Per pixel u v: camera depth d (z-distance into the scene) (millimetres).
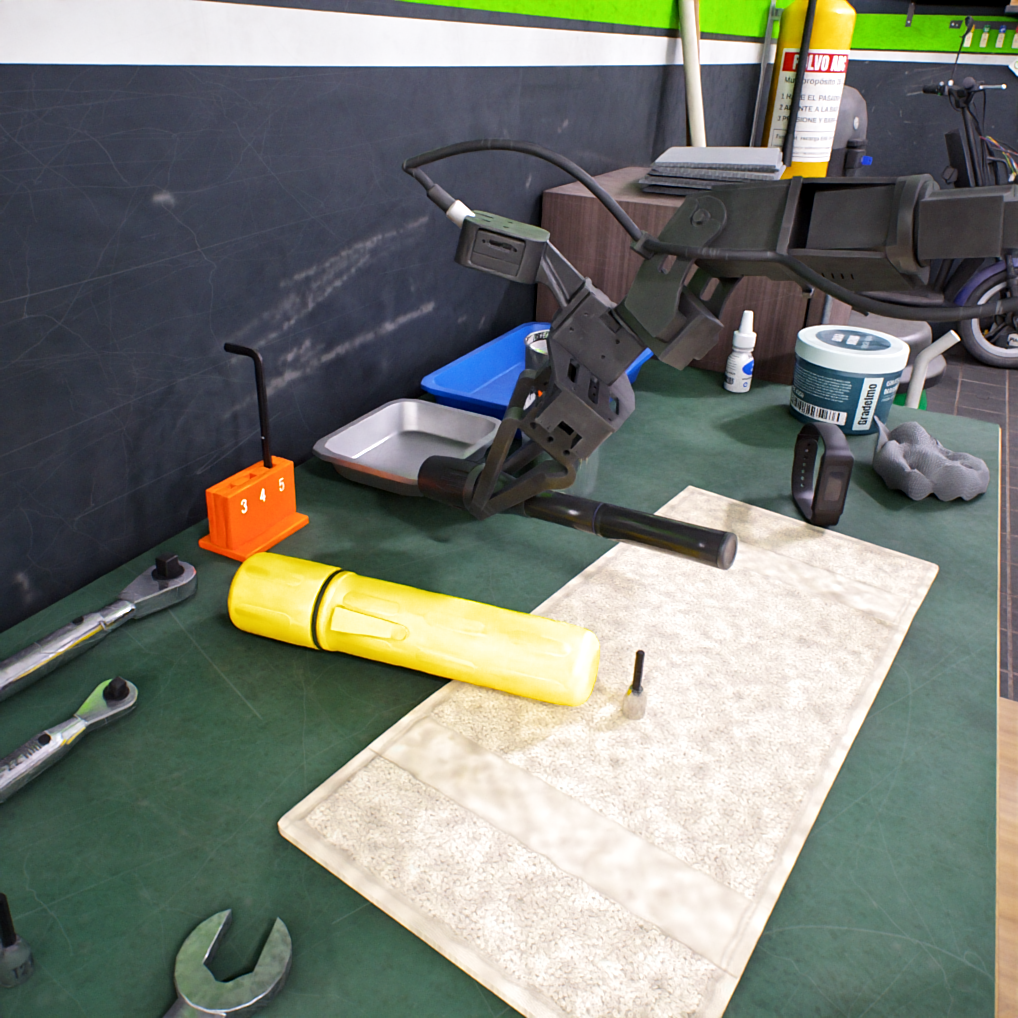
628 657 490
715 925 343
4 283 460
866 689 475
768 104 1796
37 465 499
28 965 317
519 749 423
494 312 964
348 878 355
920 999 324
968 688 485
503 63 866
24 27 442
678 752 426
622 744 429
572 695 431
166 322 559
